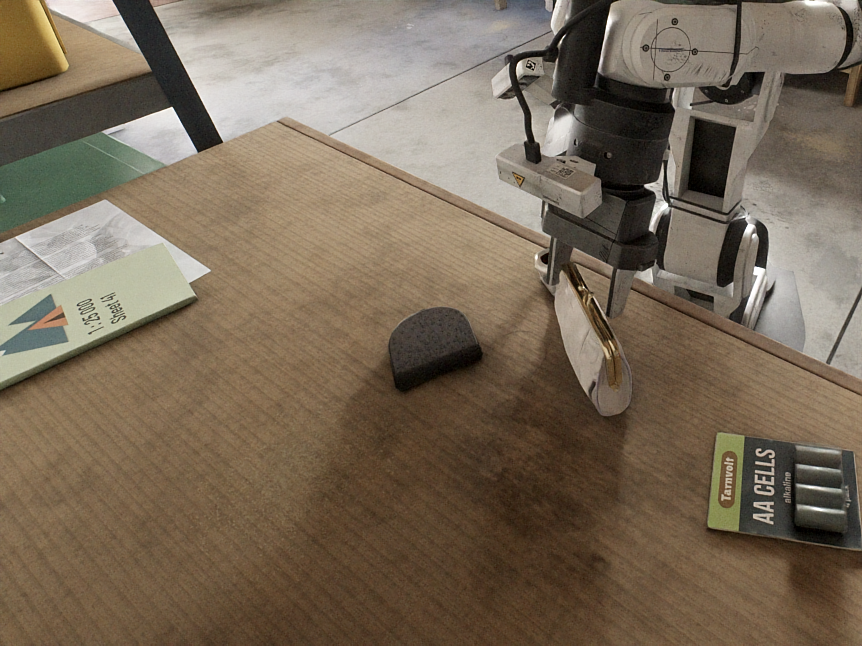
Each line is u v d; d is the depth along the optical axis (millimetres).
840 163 2483
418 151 2429
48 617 406
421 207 784
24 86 762
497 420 539
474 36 3419
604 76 501
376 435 522
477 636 407
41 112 722
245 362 578
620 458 515
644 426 541
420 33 3426
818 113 2829
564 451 518
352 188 811
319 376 568
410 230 746
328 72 2976
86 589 421
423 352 570
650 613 422
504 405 552
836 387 584
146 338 596
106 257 685
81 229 722
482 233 747
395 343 577
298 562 439
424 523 465
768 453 521
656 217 1103
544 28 3556
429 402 551
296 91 2801
